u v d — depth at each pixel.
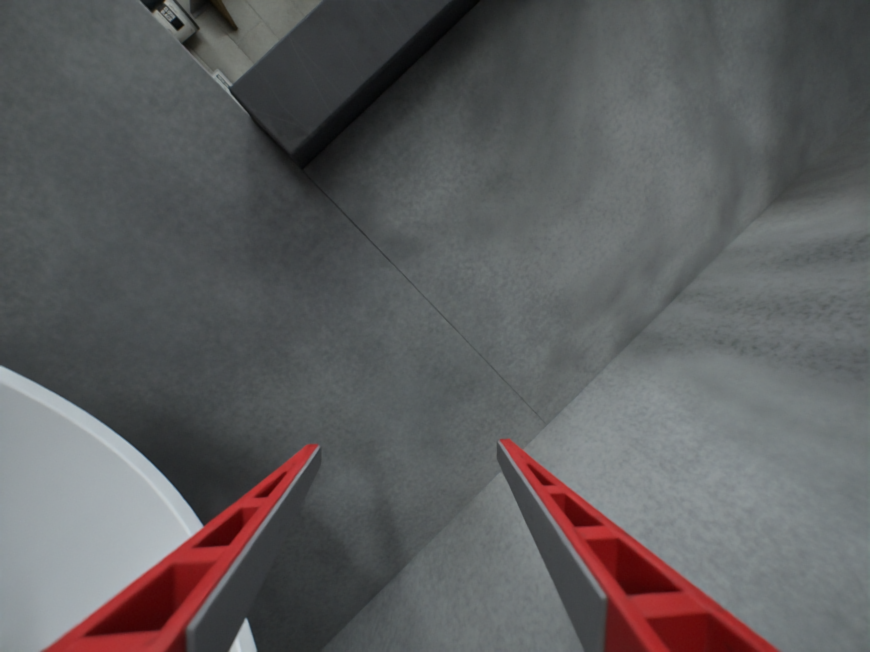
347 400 0.215
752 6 0.223
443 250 0.208
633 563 0.056
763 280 0.221
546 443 0.249
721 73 0.229
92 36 0.146
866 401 0.144
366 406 0.219
